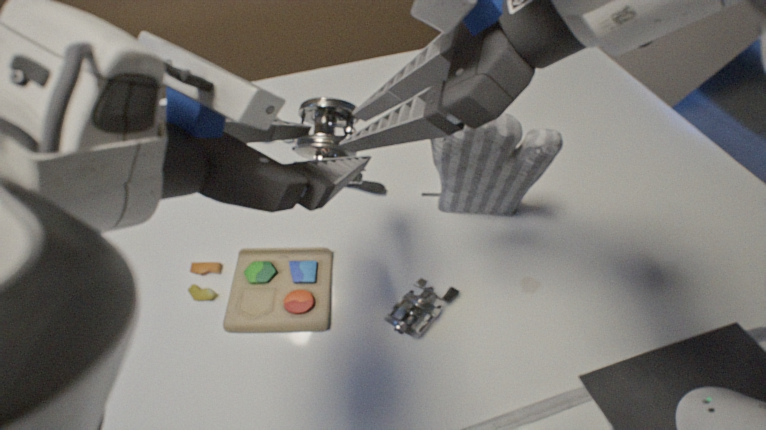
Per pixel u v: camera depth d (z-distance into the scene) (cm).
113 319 9.0
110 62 13.1
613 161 80.0
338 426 54.3
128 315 9.6
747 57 200.9
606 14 17.8
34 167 12.1
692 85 150.9
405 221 72.4
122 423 54.7
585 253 68.7
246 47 116.0
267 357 59.3
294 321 60.4
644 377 55.4
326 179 25.8
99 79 13.2
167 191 20.1
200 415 55.1
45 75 13.6
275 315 61.0
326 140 36.2
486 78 21.5
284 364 58.8
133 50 13.5
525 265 67.5
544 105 89.0
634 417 52.7
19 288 7.5
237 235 70.9
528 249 69.2
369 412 55.3
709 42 131.6
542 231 71.2
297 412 55.3
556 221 72.3
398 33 128.5
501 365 58.6
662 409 53.3
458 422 54.6
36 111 14.0
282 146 82.5
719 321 62.2
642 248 69.2
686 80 148.9
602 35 18.8
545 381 57.4
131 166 15.5
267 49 119.1
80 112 13.5
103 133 14.5
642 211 73.4
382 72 95.5
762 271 66.8
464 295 64.6
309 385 57.2
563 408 53.8
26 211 8.6
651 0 16.8
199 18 102.5
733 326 59.3
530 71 22.6
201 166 21.0
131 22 98.4
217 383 57.4
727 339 58.3
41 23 13.8
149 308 63.5
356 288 65.4
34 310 7.5
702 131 173.6
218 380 57.6
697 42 132.1
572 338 60.8
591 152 81.4
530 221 72.3
